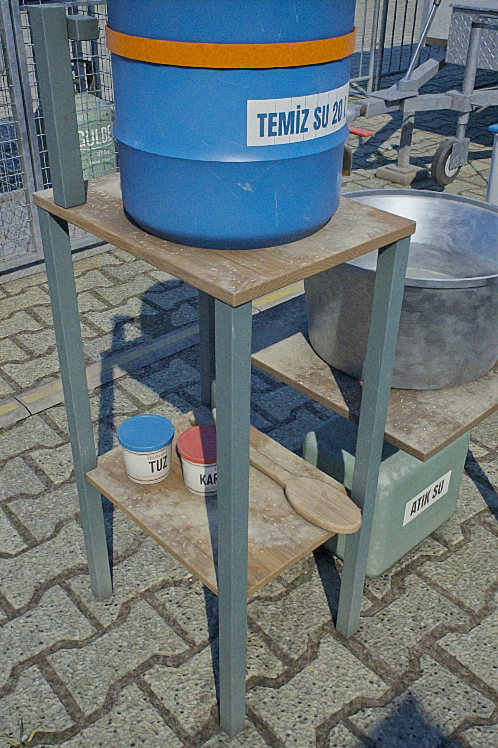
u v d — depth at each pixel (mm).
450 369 1216
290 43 752
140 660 1329
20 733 1206
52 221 1037
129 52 785
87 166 2868
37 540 1577
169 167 824
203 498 1226
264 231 853
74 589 1465
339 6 779
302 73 779
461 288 1111
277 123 793
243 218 839
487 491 1727
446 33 4245
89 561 1402
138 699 1263
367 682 1298
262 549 1131
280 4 732
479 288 1119
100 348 2252
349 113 3033
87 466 1271
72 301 1114
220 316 814
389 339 1045
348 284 1162
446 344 1179
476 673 1318
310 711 1250
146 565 1518
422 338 1169
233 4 723
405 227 952
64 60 898
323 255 865
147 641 1363
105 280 2651
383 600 1455
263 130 792
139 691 1276
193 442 1217
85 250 2795
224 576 1023
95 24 885
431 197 1437
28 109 2393
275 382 2110
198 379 2112
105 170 2692
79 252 2780
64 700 1263
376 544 1427
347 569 1295
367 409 1114
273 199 836
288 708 1254
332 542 1514
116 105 861
